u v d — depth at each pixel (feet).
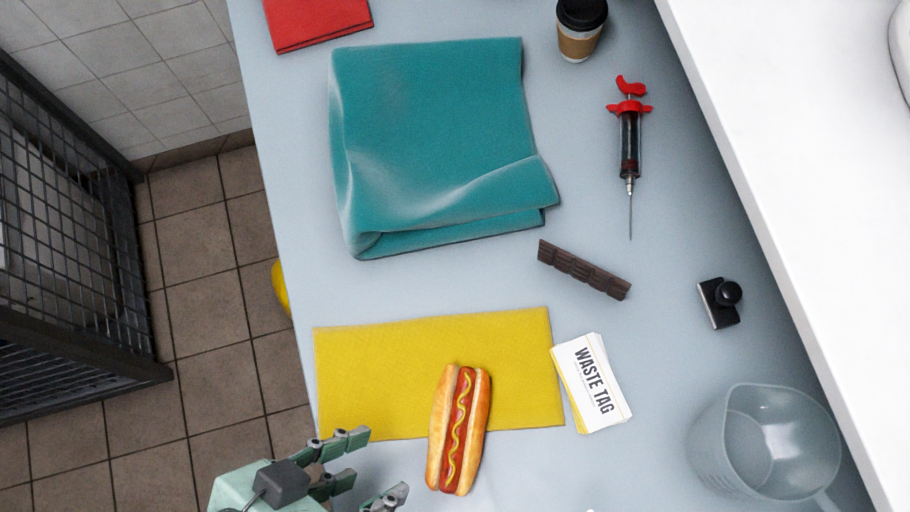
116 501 5.920
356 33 3.565
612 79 3.383
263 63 3.555
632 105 3.213
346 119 3.144
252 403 6.074
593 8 3.105
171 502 5.884
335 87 3.211
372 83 3.189
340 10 3.538
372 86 3.187
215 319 6.318
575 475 2.875
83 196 6.013
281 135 3.428
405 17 3.571
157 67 5.455
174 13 4.984
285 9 3.557
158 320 6.356
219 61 5.578
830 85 1.401
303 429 5.978
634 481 2.852
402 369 3.044
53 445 6.098
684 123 3.289
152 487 5.932
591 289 3.093
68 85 5.381
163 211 6.666
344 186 3.180
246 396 6.096
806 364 2.934
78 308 5.689
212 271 6.454
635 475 2.858
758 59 1.430
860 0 1.451
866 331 1.259
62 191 5.651
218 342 6.254
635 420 2.920
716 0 1.476
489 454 2.924
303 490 2.027
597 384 2.952
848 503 2.770
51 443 6.104
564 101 3.368
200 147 6.607
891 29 1.398
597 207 3.201
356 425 2.989
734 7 1.468
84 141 5.835
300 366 6.137
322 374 3.061
